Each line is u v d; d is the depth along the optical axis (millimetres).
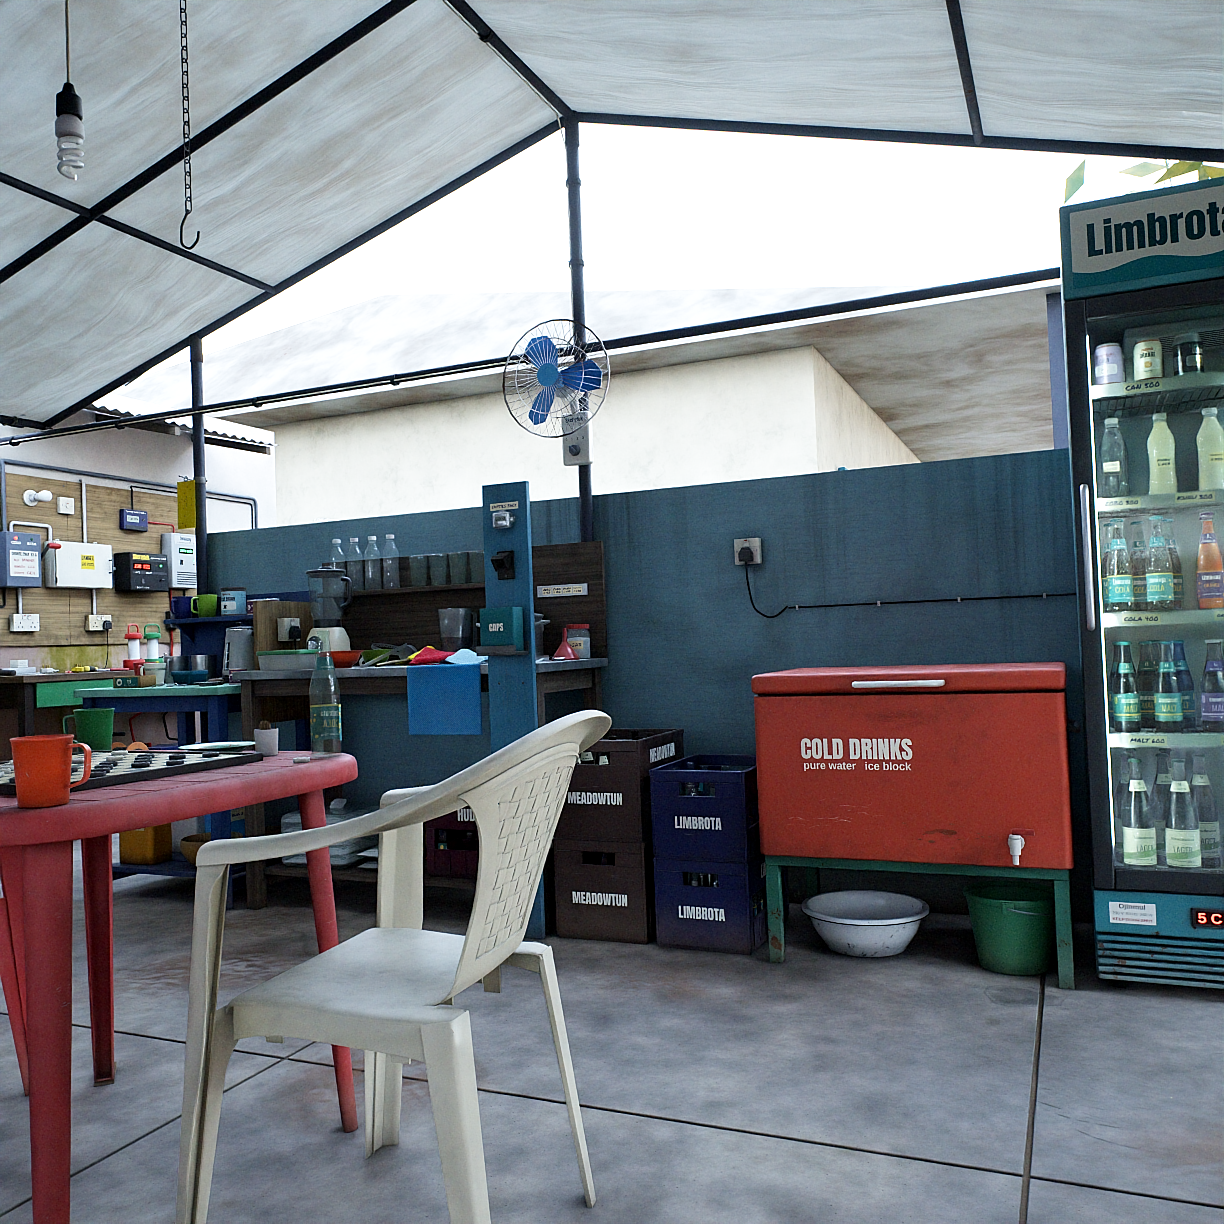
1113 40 2572
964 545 3385
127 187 3558
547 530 3994
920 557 3439
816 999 2644
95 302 4079
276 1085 2242
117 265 3955
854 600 3524
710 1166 1830
